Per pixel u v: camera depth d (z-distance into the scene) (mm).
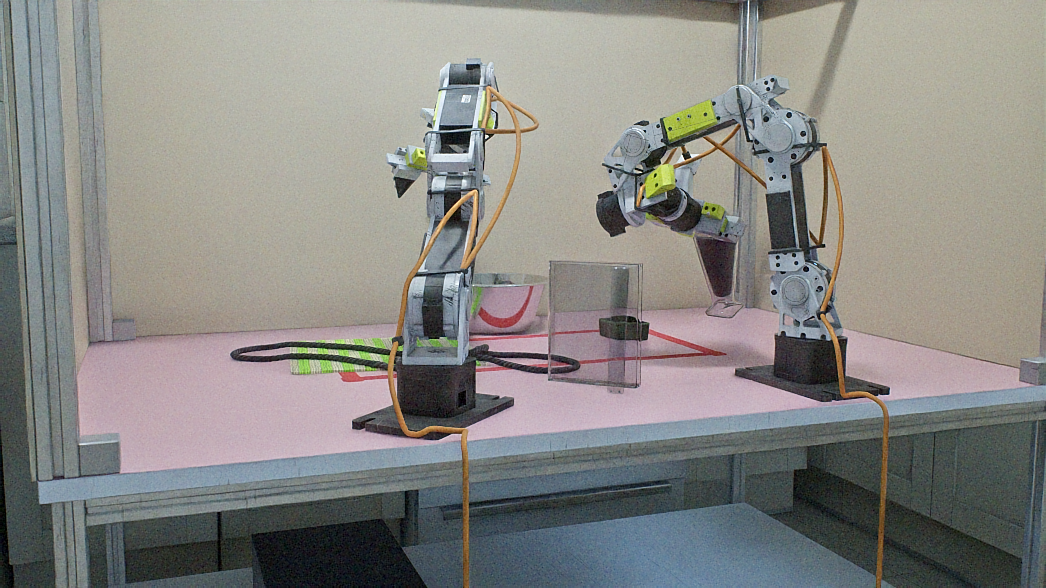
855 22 1982
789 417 1352
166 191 1911
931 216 1809
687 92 2279
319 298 2038
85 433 1217
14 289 2146
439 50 2066
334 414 1316
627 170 1597
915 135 1838
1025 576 1589
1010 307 1649
